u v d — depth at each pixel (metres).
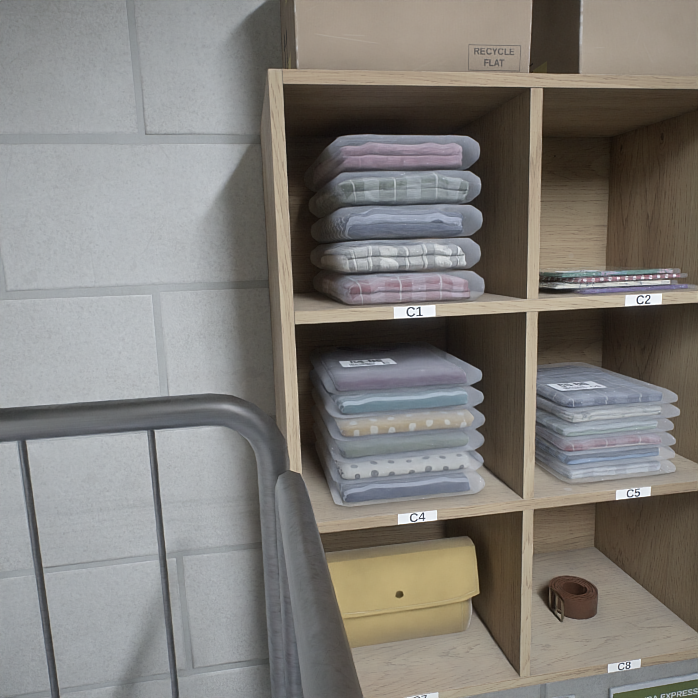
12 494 0.931
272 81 0.614
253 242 0.931
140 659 1.012
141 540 0.978
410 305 0.679
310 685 0.199
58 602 0.971
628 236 0.965
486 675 0.796
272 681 0.476
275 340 0.823
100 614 0.986
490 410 0.832
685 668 1.221
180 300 0.926
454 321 0.954
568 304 0.713
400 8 0.660
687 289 0.766
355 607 0.836
